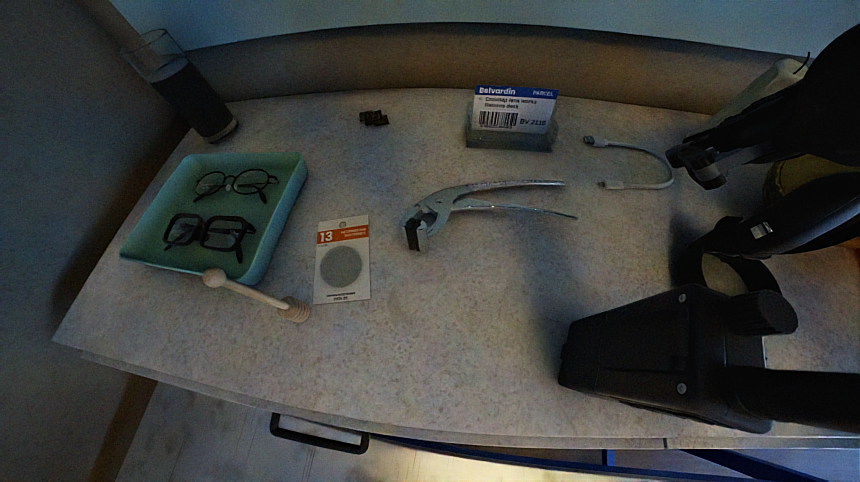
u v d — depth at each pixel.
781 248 0.153
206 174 0.287
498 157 0.289
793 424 0.152
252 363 0.203
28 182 0.235
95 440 0.303
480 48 0.302
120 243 0.273
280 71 0.348
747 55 0.245
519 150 0.293
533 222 0.249
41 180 0.246
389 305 0.222
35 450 0.242
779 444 0.169
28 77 0.224
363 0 0.245
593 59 0.290
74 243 0.283
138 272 0.252
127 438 0.346
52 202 0.258
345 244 0.249
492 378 0.191
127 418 0.348
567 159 0.285
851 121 0.076
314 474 0.283
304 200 0.278
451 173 0.281
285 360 0.204
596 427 0.168
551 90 0.250
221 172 0.283
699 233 0.233
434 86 0.363
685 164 0.168
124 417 0.344
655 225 0.240
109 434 0.321
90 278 0.252
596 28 0.243
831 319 0.183
